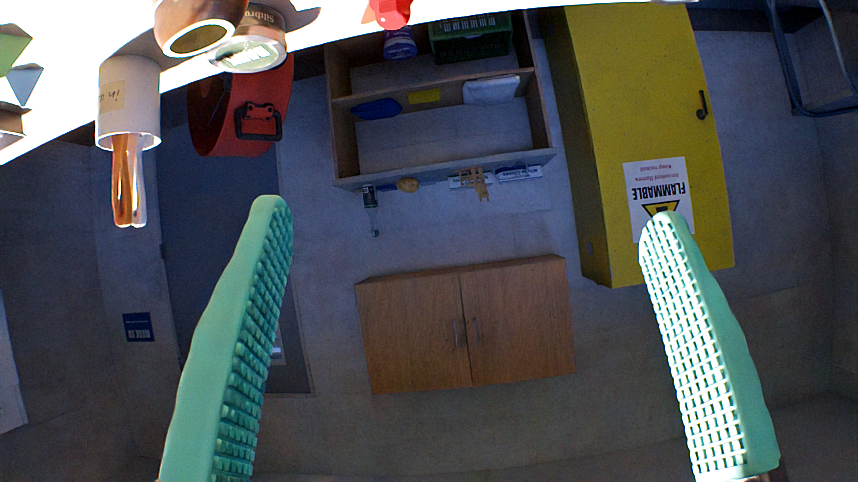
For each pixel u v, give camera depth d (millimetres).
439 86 1759
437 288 1811
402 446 2147
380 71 2127
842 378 1740
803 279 1887
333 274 2169
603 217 1564
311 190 2175
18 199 1730
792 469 1351
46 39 308
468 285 1797
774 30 1253
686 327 91
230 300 80
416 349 1825
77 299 2132
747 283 1933
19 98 344
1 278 1564
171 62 459
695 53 1497
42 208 1916
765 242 1917
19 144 539
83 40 341
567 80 1742
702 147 1505
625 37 1530
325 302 2176
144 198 452
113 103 397
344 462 2185
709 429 77
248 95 1248
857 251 1639
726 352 77
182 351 2286
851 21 1360
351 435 2177
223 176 2232
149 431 2341
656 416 1998
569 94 1755
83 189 2282
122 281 2333
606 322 2025
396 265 2133
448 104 2044
